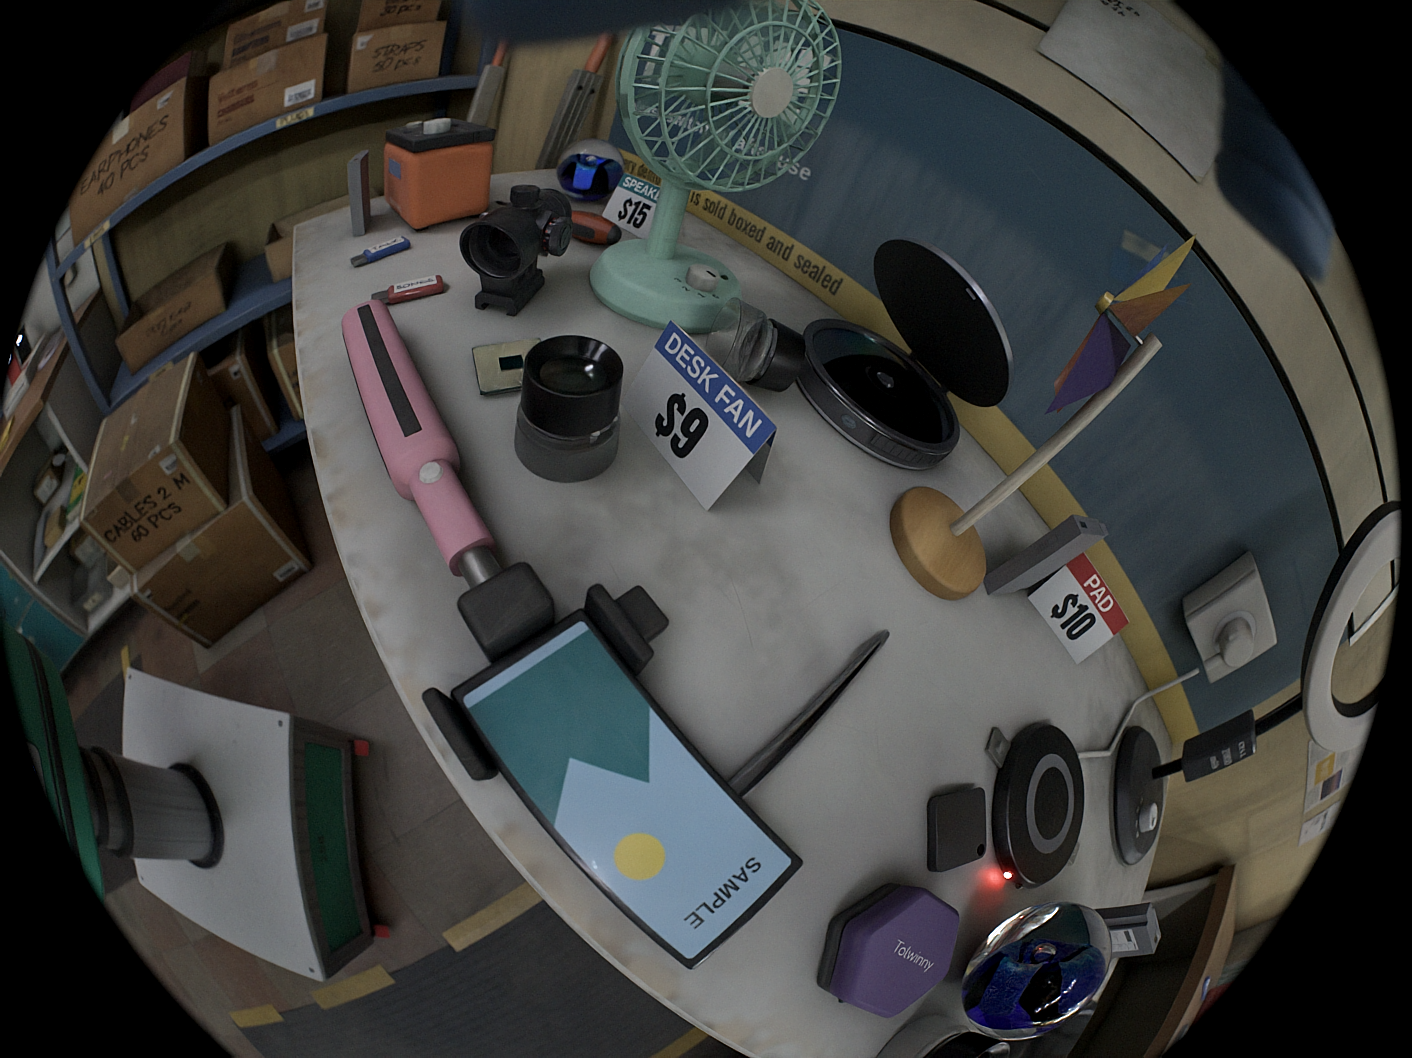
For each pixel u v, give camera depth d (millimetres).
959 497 272
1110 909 79
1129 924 62
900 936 94
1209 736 129
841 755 153
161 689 303
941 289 213
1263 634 113
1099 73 76
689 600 172
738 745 146
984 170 205
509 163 646
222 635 623
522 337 228
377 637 125
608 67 377
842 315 370
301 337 180
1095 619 213
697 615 170
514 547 162
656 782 117
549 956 558
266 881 257
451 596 143
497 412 194
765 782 140
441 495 137
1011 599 235
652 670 153
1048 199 182
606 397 159
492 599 120
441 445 144
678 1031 499
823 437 255
